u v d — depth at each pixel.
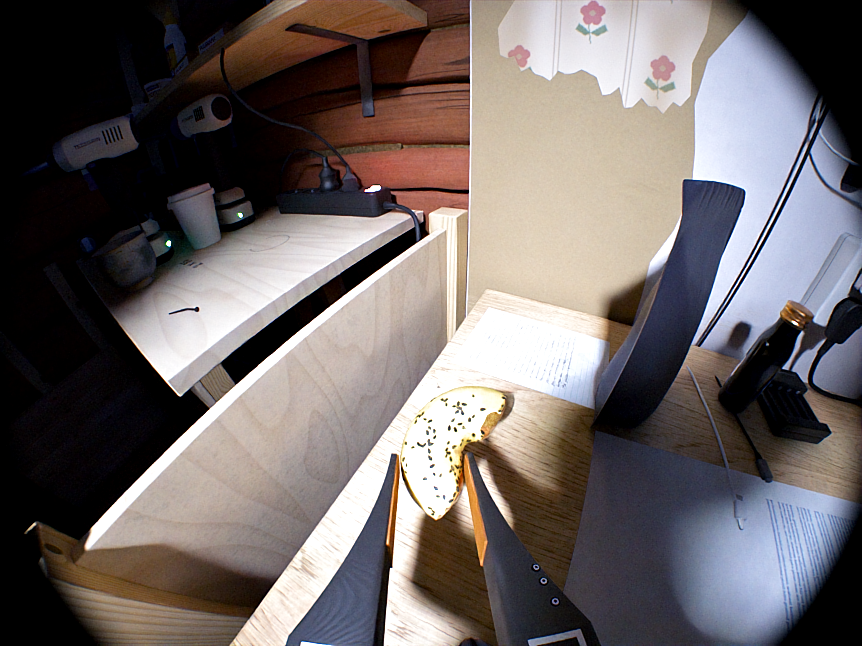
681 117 0.220
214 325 0.238
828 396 0.237
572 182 0.328
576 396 0.292
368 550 0.098
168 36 0.315
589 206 0.336
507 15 0.229
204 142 0.394
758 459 0.198
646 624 0.127
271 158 0.572
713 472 0.204
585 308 0.426
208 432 0.156
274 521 0.227
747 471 0.197
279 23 0.220
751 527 0.157
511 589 0.082
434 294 0.430
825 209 0.177
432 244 0.379
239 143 0.574
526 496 0.215
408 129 0.413
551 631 0.065
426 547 0.188
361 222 0.444
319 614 0.069
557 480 0.223
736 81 0.167
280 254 0.362
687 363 0.319
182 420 1.108
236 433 0.177
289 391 0.219
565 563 0.171
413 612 0.152
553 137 0.304
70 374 0.659
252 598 0.208
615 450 0.239
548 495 0.214
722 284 0.297
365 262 0.636
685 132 0.227
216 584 0.168
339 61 0.372
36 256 0.510
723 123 0.199
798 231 0.208
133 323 0.252
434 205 0.484
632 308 0.387
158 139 0.728
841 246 0.176
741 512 0.166
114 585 0.089
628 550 0.170
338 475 0.316
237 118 0.528
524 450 0.249
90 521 0.662
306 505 0.270
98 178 0.274
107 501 0.741
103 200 0.656
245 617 0.182
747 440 0.222
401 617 0.149
